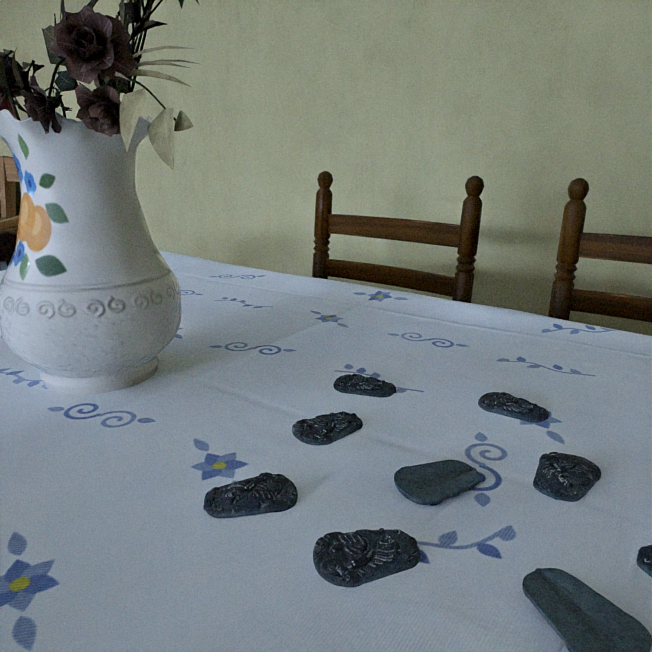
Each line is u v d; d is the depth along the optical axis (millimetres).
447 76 1408
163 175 1874
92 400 467
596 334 640
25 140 419
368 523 315
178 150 1821
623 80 1250
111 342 449
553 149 1347
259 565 282
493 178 1423
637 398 480
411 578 274
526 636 242
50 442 399
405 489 335
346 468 370
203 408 455
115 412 446
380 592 265
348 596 263
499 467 372
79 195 438
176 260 1060
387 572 275
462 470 356
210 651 233
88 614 251
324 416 434
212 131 1747
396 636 241
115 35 365
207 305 761
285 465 373
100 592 264
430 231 1130
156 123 348
